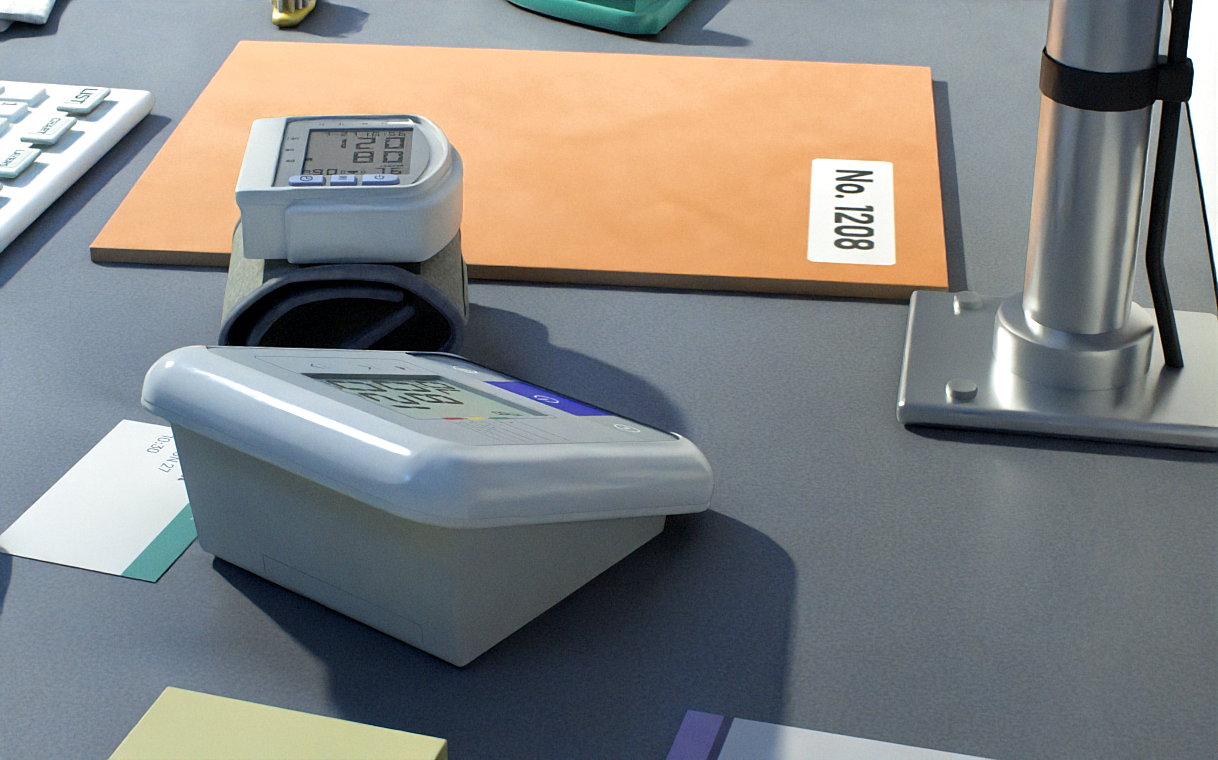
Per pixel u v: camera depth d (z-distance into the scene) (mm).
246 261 769
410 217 738
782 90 1005
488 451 600
